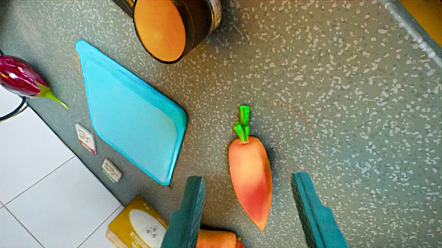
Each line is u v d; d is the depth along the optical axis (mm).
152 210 499
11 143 528
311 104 215
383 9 158
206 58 249
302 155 246
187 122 313
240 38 219
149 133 361
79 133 493
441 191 194
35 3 358
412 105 176
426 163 190
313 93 209
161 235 481
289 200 287
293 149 248
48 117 555
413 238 228
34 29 396
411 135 186
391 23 159
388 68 172
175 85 291
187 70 270
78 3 309
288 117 233
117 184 539
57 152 564
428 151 185
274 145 259
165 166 385
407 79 170
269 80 224
